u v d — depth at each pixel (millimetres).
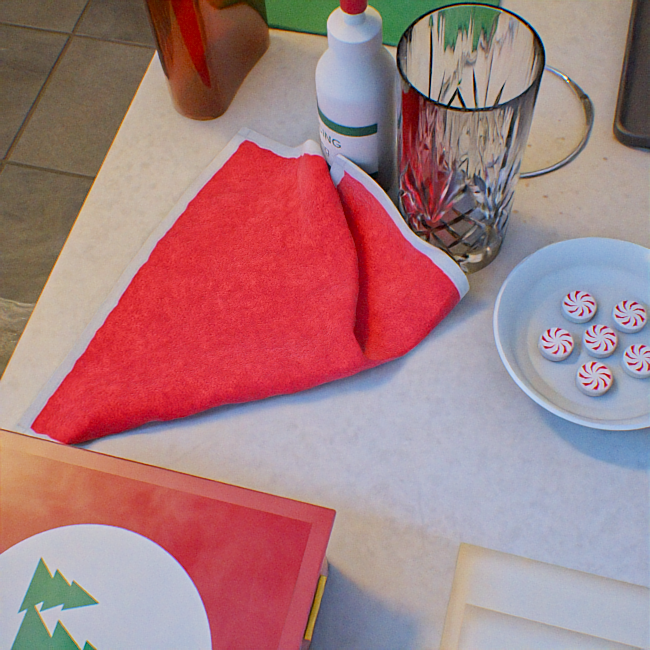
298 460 515
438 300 541
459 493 500
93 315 567
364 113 521
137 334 554
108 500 440
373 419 524
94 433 523
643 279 543
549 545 484
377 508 499
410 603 474
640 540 483
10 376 550
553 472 503
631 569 476
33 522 437
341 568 485
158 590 418
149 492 441
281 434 523
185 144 628
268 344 543
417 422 521
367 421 523
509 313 532
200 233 587
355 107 516
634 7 649
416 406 526
